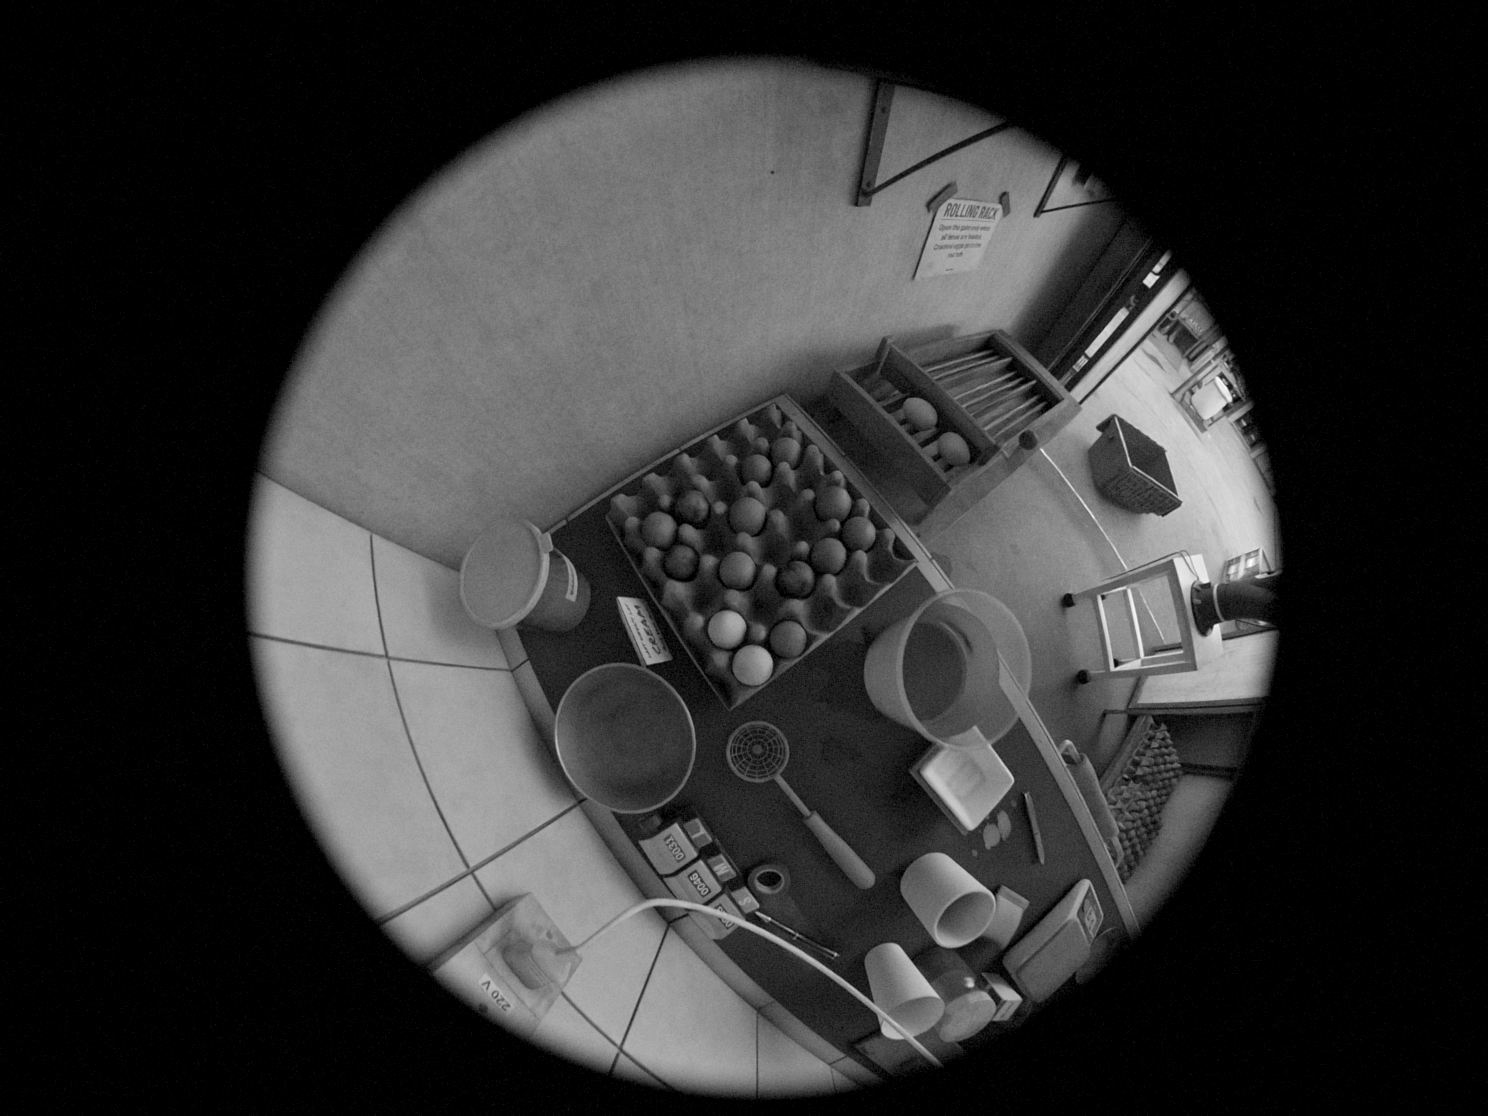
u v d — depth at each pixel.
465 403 0.237
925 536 0.528
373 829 0.110
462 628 0.339
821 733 0.385
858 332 0.496
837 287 0.384
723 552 0.441
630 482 0.475
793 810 0.358
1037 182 0.280
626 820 0.349
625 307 0.267
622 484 0.479
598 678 0.354
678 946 0.285
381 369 0.153
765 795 0.364
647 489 0.435
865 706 0.395
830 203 0.257
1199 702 0.747
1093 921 0.250
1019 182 0.277
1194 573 0.710
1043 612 1.289
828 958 0.294
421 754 0.190
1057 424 0.623
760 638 0.364
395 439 0.205
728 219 0.234
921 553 0.450
